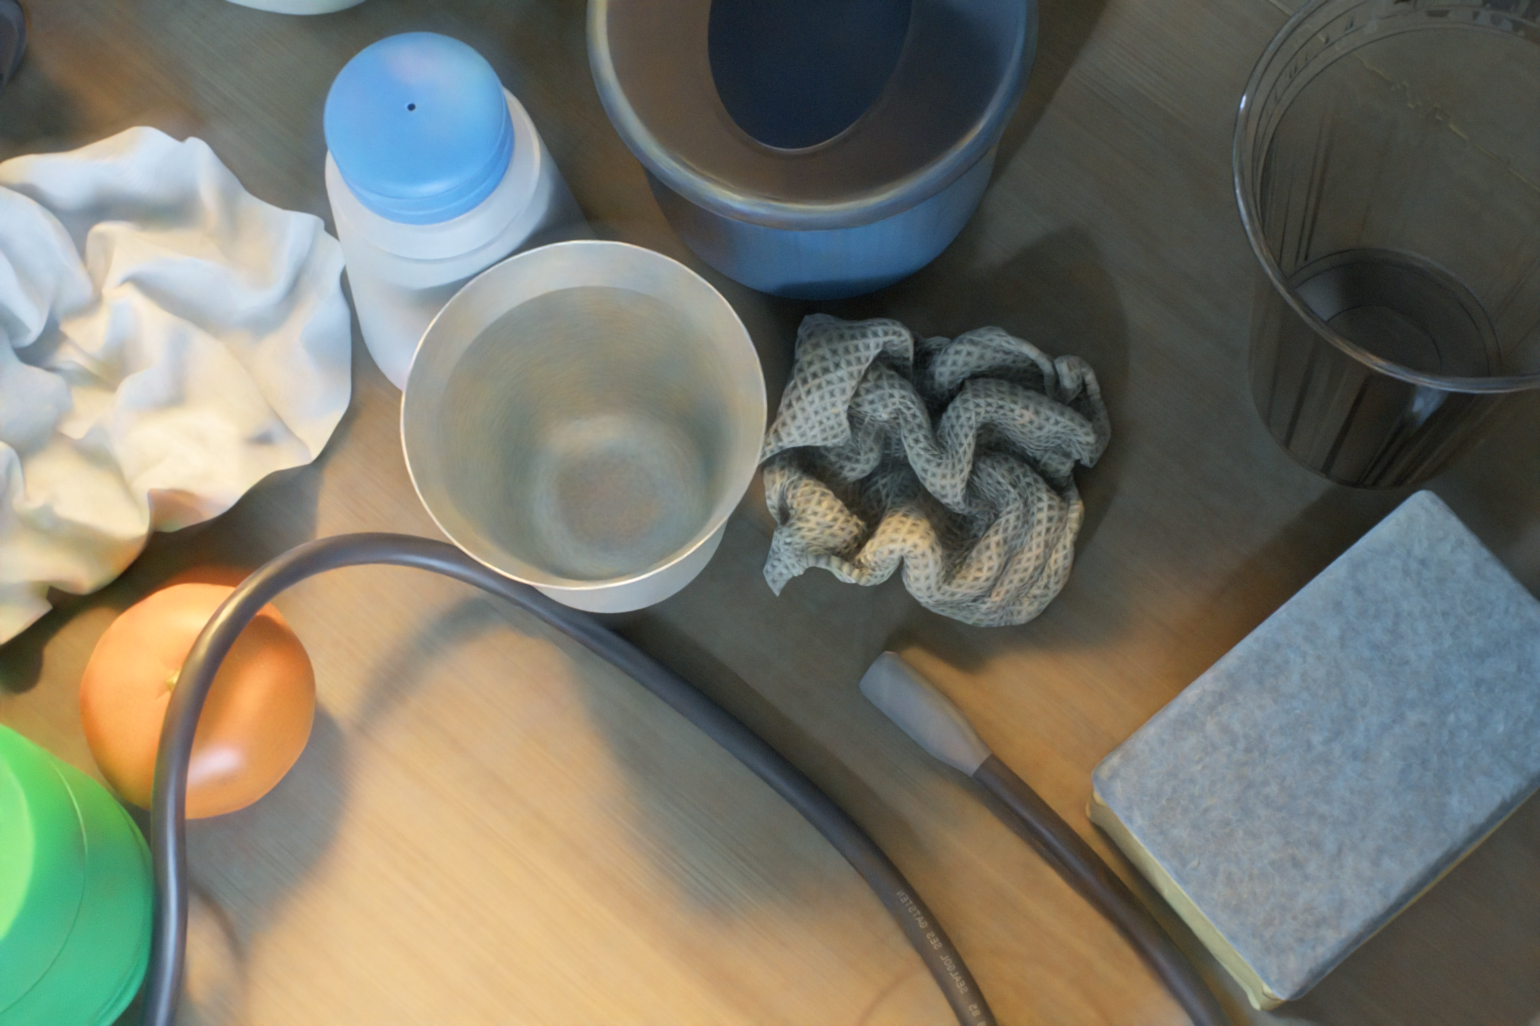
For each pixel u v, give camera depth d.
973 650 0.655
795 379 0.638
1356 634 0.618
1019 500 0.647
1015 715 0.650
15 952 0.555
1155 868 0.618
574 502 0.663
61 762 0.597
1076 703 0.651
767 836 0.644
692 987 0.635
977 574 0.645
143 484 0.651
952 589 0.643
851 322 0.648
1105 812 0.625
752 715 0.653
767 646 0.657
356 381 0.680
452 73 0.582
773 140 0.692
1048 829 0.633
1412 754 0.609
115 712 0.622
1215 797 0.608
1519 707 0.611
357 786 0.651
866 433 0.654
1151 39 0.698
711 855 0.644
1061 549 0.641
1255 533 0.661
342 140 0.579
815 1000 0.633
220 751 0.620
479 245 0.601
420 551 0.648
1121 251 0.682
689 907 0.640
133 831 0.621
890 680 0.643
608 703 0.655
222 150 0.699
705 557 0.638
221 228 0.686
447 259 0.600
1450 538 0.623
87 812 0.585
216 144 0.700
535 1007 0.635
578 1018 0.634
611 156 0.695
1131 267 0.681
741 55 0.695
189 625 0.626
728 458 0.627
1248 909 0.601
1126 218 0.685
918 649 0.656
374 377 0.680
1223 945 0.613
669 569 0.612
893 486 0.659
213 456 0.656
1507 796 0.606
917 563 0.638
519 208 0.603
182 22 0.710
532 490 0.660
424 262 0.600
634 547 0.659
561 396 0.654
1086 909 0.637
